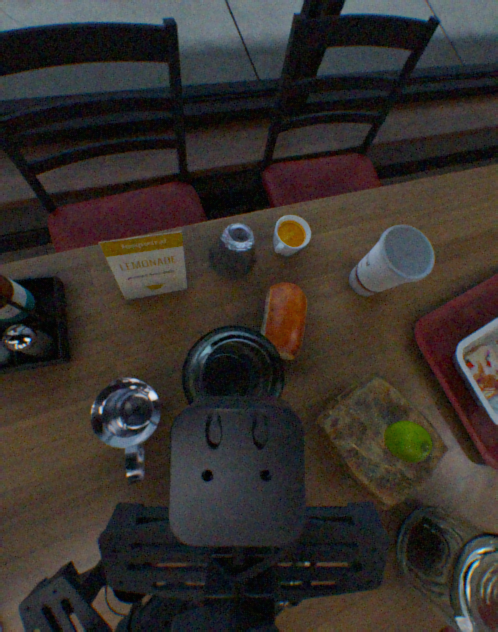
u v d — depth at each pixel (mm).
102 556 159
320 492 485
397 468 424
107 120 841
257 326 528
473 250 671
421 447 373
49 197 765
